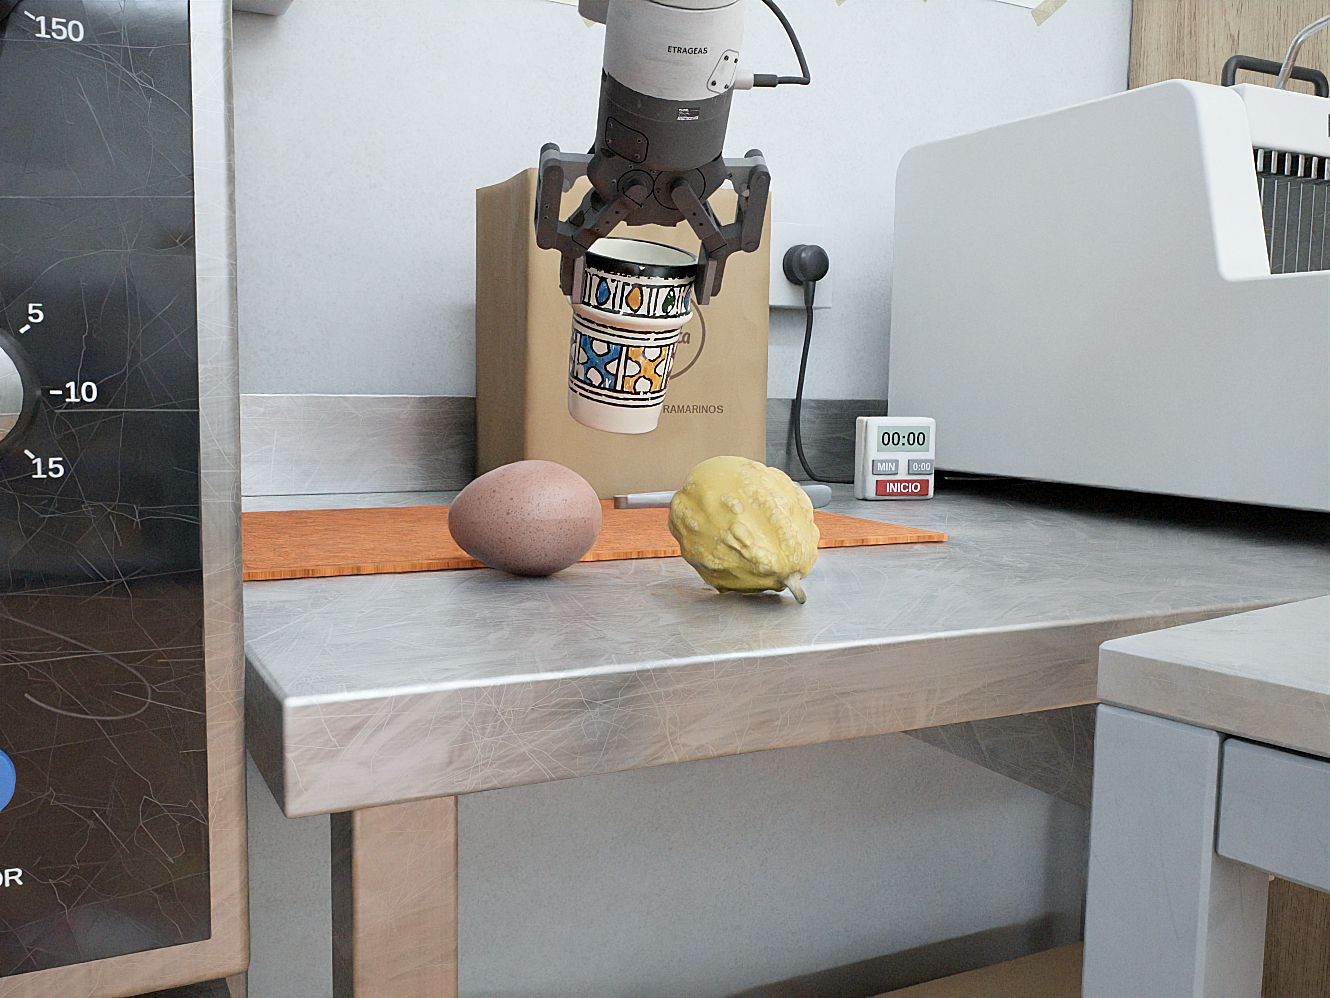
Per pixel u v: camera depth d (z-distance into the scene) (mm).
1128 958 309
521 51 1129
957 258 1120
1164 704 297
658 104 659
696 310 1012
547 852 1221
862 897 1410
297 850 1107
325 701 388
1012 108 1397
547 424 956
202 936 379
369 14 1064
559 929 1236
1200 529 880
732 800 1316
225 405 368
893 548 752
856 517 923
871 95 1308
